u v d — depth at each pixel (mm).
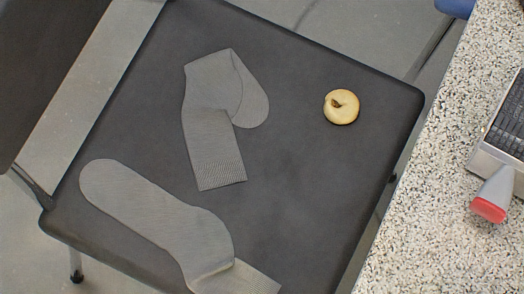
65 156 1865
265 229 1350
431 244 1059
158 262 1335
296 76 1423
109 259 1341
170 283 1327
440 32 1605
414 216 1069
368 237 1814
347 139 1392
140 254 1339
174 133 1395
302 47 1438
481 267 1051
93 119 1889
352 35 1947
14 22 1043
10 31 1043
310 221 1353
